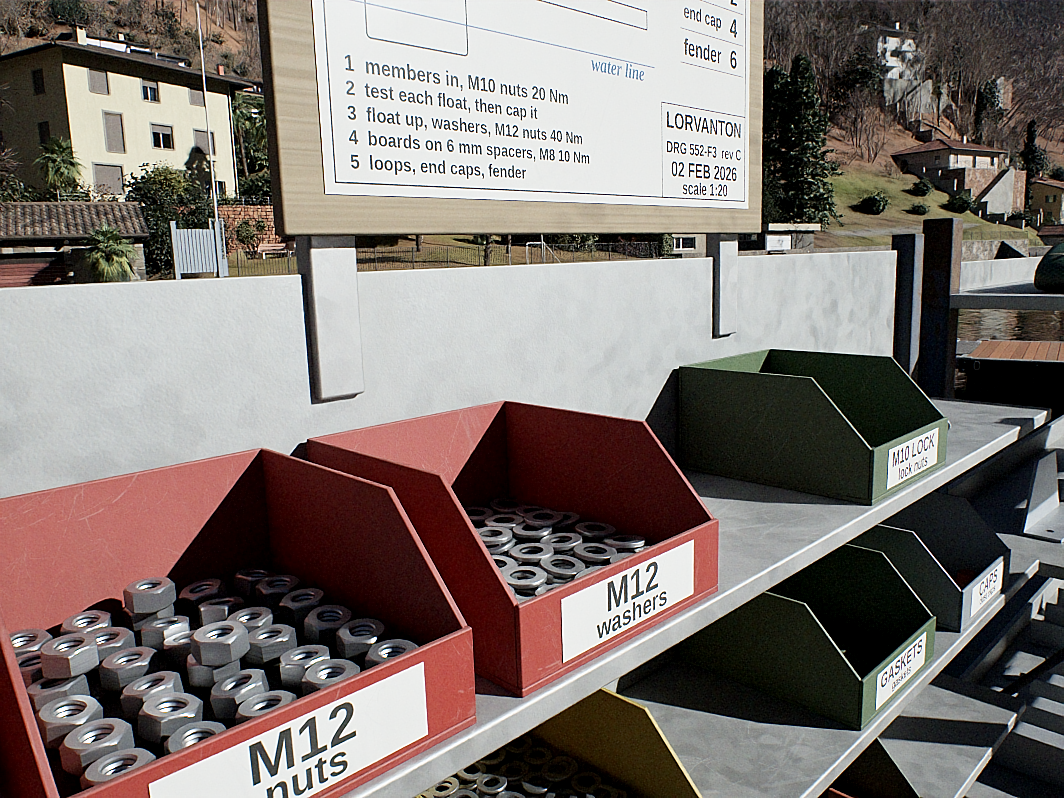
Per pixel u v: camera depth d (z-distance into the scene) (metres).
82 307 0.366
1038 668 1.057
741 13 0.675
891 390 0.706
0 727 0.262
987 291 1.109
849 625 0.766
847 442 0.588
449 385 0.520
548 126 0.533
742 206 0.705
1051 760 1.147
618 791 0.506
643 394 0.664
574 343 0.599
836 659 0.619
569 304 0.591
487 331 0.538
